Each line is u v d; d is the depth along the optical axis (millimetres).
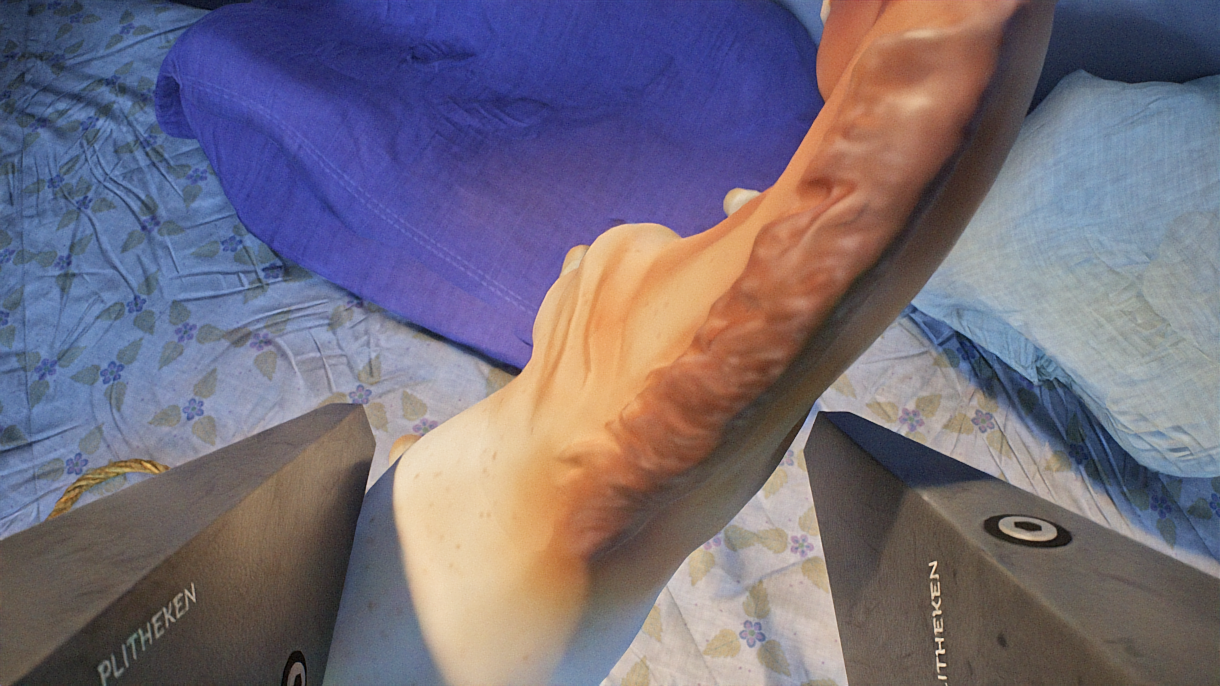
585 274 113
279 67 318
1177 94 268
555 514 97
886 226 63
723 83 352
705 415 79
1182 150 266
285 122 329
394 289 348
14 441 316
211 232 380
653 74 356
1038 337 284
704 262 86
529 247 328
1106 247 291
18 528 296
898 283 69
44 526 65
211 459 88
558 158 343
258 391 336
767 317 71
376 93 339
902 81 61
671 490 86
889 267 66
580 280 113
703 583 304
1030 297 288
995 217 298
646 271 105
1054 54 351
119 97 430
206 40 308
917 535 80
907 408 348
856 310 69
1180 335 267
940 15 60
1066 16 333
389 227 346
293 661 88
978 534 69
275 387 337
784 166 347
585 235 332
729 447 81
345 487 110
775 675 286
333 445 104
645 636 293
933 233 67
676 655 289
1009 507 76
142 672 56
